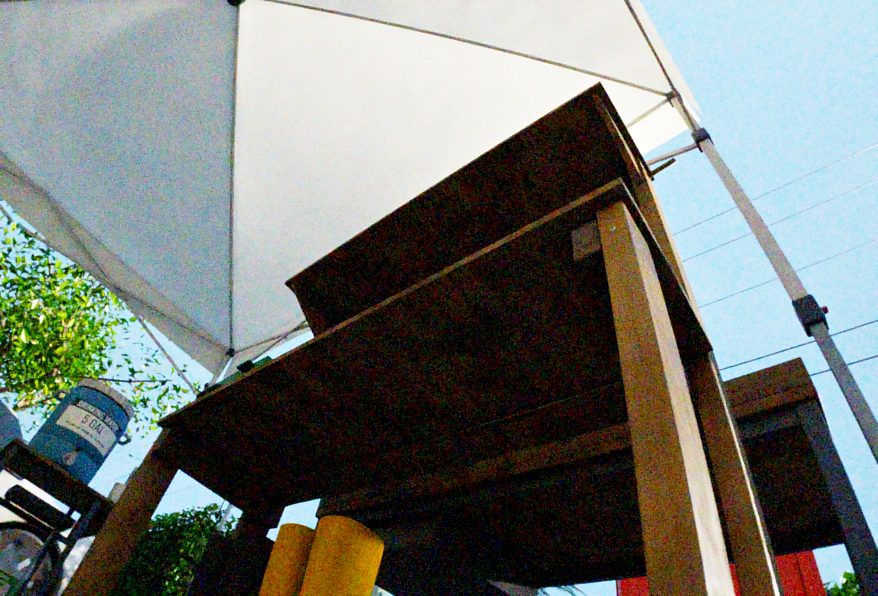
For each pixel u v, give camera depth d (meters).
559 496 1.254
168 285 3.150
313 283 1.873
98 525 2.048
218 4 2.499
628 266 0.532
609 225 0.608
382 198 2.471
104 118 2.621
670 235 1.091
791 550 1.161
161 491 1.206
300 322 2.787
